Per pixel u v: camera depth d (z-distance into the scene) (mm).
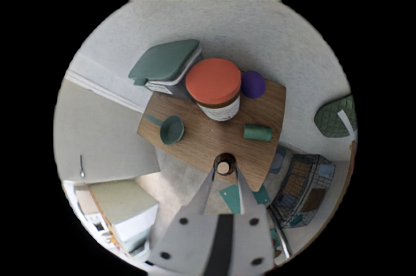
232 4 57
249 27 110
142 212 801
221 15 99
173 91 245
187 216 55
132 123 982
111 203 571
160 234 1071
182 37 199
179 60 141
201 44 220
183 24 144
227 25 126
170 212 1096
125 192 922
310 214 305
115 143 685
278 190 828
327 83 81
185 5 73
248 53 195
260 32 110
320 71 78
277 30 77
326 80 78
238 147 231
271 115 219
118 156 678
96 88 459
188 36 193
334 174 247
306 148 600
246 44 167
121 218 490
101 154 497
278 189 830
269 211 727
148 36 188
